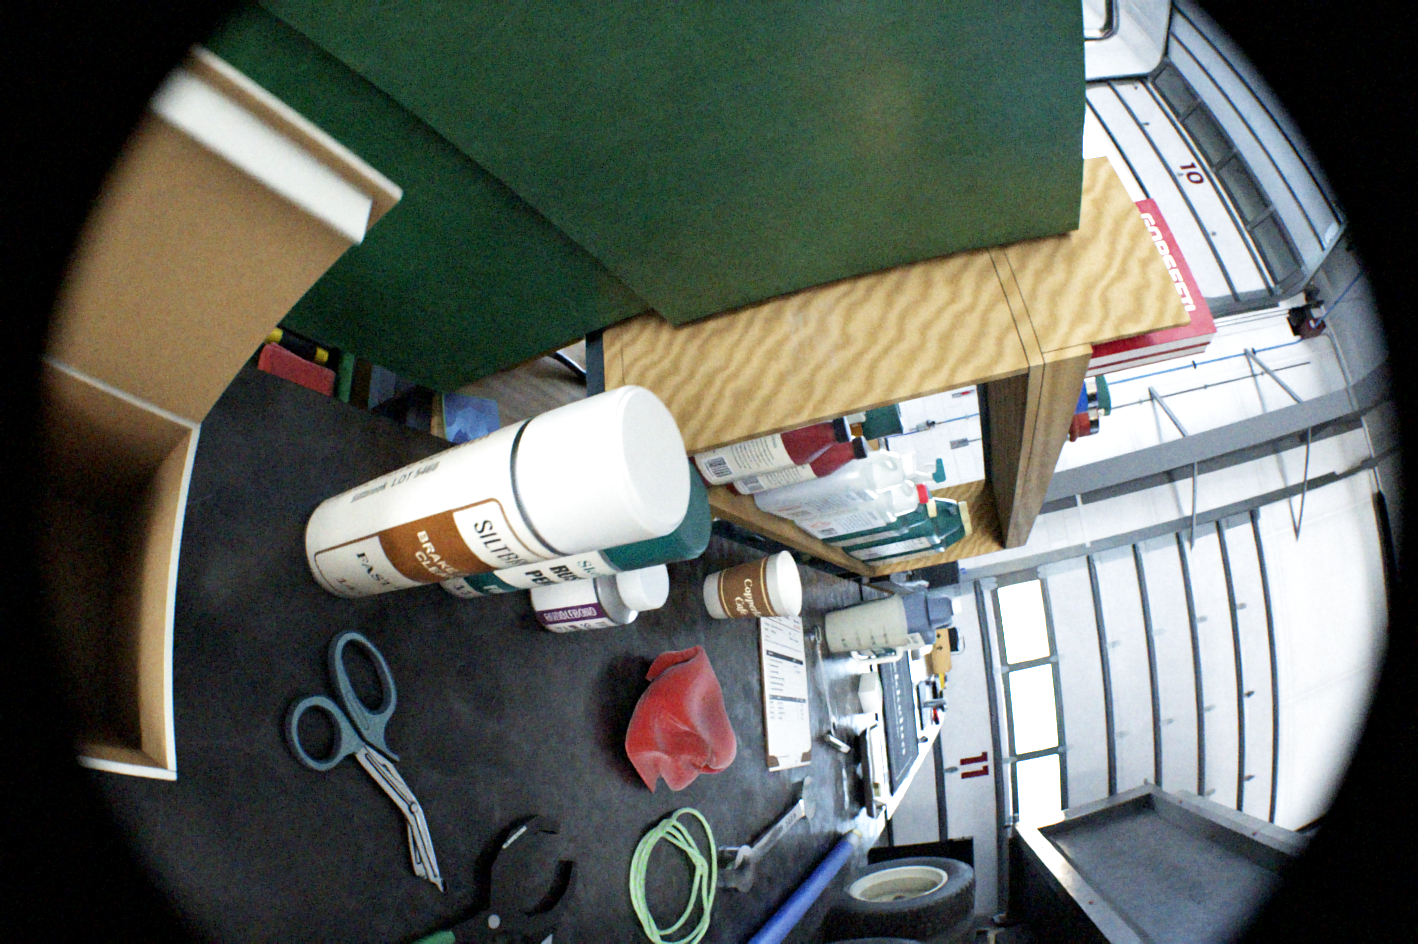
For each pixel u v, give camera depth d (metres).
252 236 0.099
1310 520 4.239
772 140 0.465
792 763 0.981
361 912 0.269
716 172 0.502
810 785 1.052
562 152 0.456
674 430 0.279
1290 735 3.880
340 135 0.404
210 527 0.258
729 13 0.331
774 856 0.842
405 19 0.284
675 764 0.583
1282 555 4.373
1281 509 4.457
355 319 0.684
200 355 0.120
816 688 1.194
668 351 0.787
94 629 0.172
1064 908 2.571
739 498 1.106
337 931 0.246
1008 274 0.620
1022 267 0.614
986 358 0.616
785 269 0.661
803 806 0.958
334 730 0.304
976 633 5.751
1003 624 5.658
